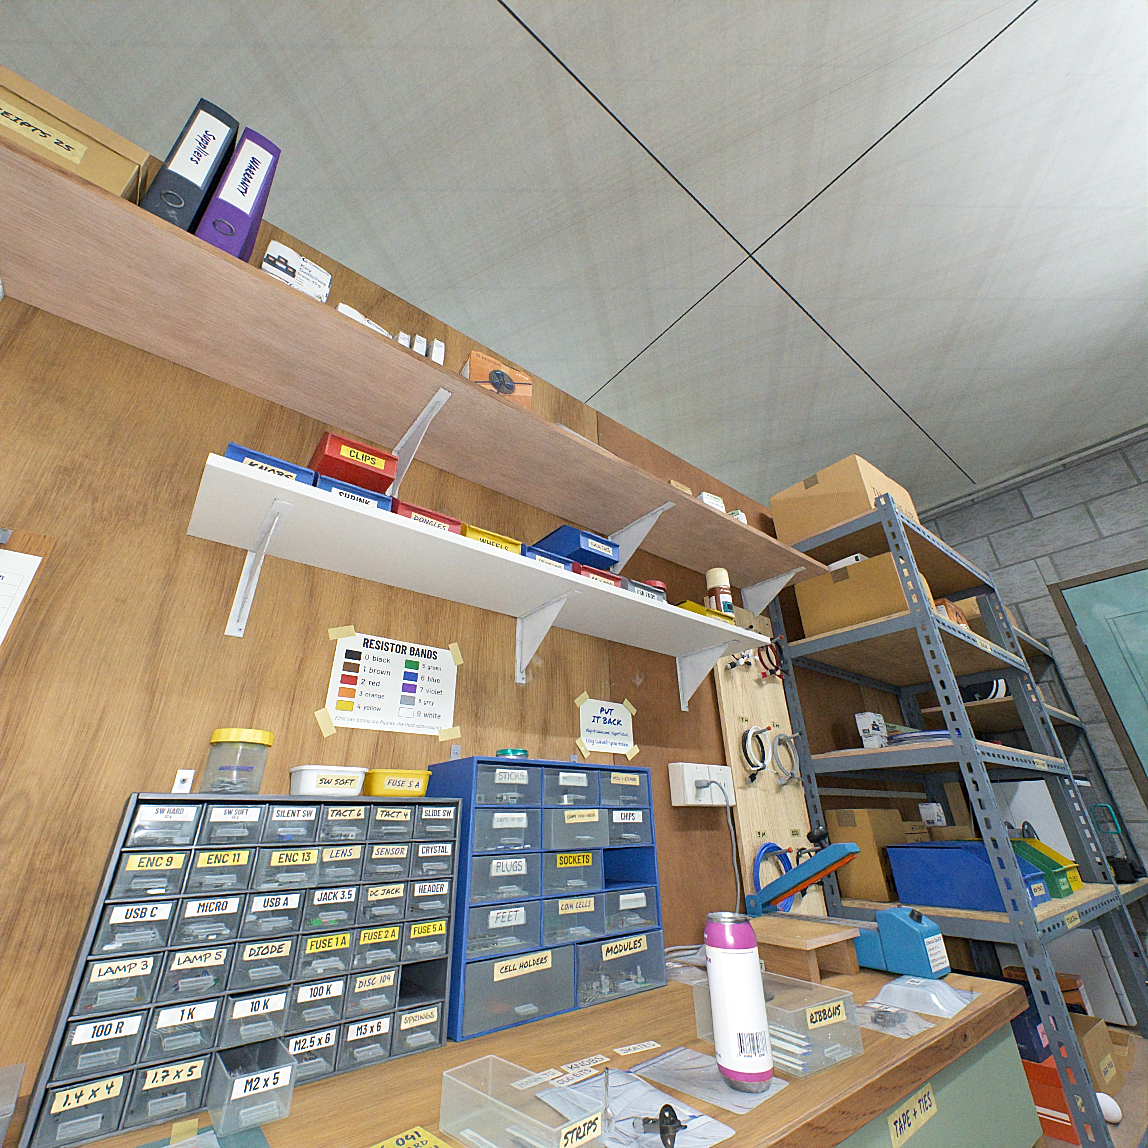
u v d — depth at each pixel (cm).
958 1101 59.4
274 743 72.9
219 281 70.2
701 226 164.2
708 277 179.6
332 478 71.8
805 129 141.6
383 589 91.1
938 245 170.8
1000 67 130.5
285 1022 51.8
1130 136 144.1
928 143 144.9
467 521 107.8
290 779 72.6
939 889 122.2
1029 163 149.7
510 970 66.8
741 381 222.4
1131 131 143.1
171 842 52.3
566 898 85.0
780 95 134.9
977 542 286.8
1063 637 249.1
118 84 131.0
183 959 48.9
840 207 159.8
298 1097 48.6
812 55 127.9
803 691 168.4
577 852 85.7
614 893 92.2
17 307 72.2
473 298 185.5
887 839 139.2
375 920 60.5
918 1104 54.8
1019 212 161.8
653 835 88.9
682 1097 47.6
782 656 155.5
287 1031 51.7
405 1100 47.8
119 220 63.0
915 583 138.7
